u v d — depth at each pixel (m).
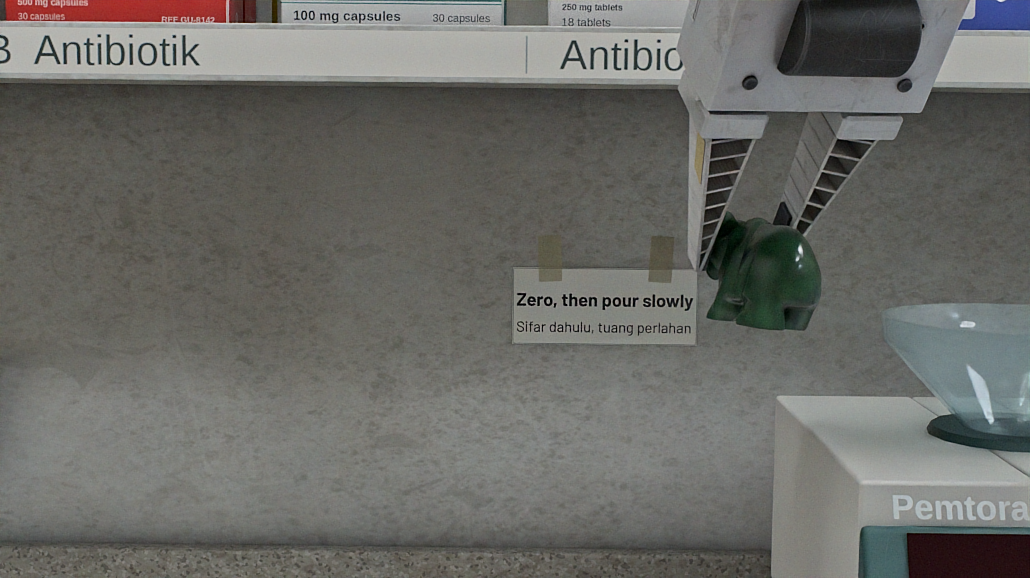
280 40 0.700
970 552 0.576
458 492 0.949
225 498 0.950
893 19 0.543
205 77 0.702
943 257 0.931
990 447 0.649
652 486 0.948
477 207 0.930
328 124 0.925
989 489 0.585
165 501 0.950
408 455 0.946
